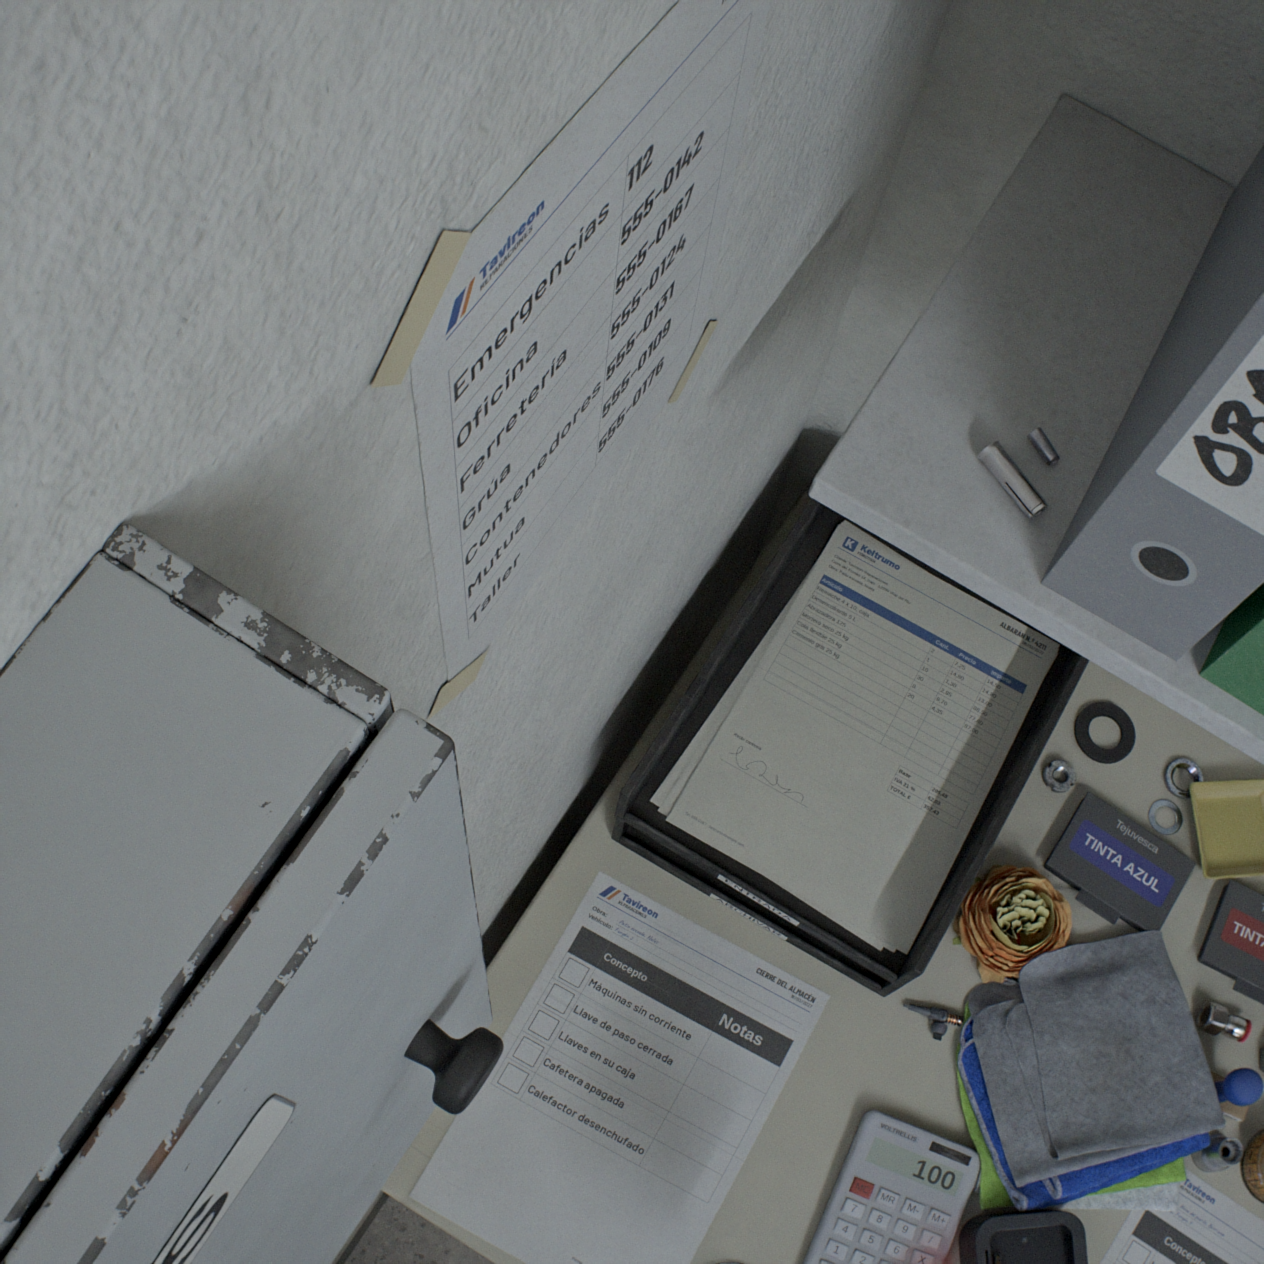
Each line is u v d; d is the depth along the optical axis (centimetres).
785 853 113.0
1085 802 122.3
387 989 37.2
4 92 19.7
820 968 117.0
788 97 60.1
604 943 116.6
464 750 73.5
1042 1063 111.3
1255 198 64.5
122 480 29.1
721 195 58.9
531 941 116.3
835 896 112.0
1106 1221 110.5
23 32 19.3
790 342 95.4
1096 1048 112.0
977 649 120.8
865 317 109.4
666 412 72.9
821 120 68.0
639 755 122.9
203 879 27.2
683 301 63.1
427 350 40.0
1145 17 74.0
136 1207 25.4
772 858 112.8
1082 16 76.3
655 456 76.4
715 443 90.7
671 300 61.1
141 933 26.7
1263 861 122.4
